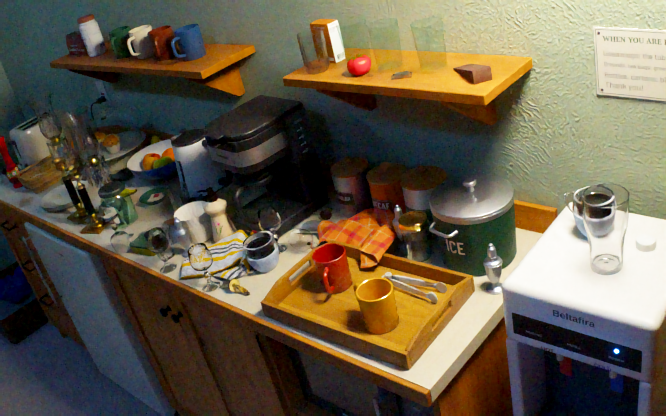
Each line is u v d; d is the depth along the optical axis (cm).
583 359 125.3
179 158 216.6
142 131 273.8
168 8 226.2
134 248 202.5
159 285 192.1
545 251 135.7
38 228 250.2
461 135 170.9
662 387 123.2
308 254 170.9
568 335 124.7
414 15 161.4
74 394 291.1
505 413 163.7
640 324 112.5
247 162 180.8
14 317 331.3
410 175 174.1
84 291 245.6
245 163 180.8
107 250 209.8
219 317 181.6
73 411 281.3
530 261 134.0
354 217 182.7
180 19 224.8
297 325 155.2
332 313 156.7
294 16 188.5
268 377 180.5
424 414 149.0
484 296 151.1
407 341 142.8
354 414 171.0
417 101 174.8
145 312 222.3
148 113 271.6
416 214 166.7
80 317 268.7
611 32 130.6
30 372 311.8
